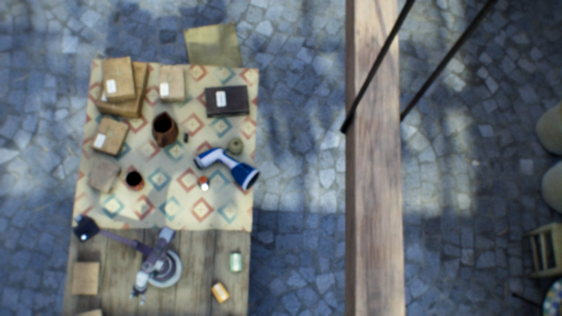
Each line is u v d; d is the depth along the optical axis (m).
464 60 4.229
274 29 4.171
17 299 3.540
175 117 3.114
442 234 3.871
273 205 3.827
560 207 3.854
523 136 4.107
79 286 2.778
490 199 3.965
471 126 4.094
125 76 2.952
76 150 3.816
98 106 2.986
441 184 3.961
